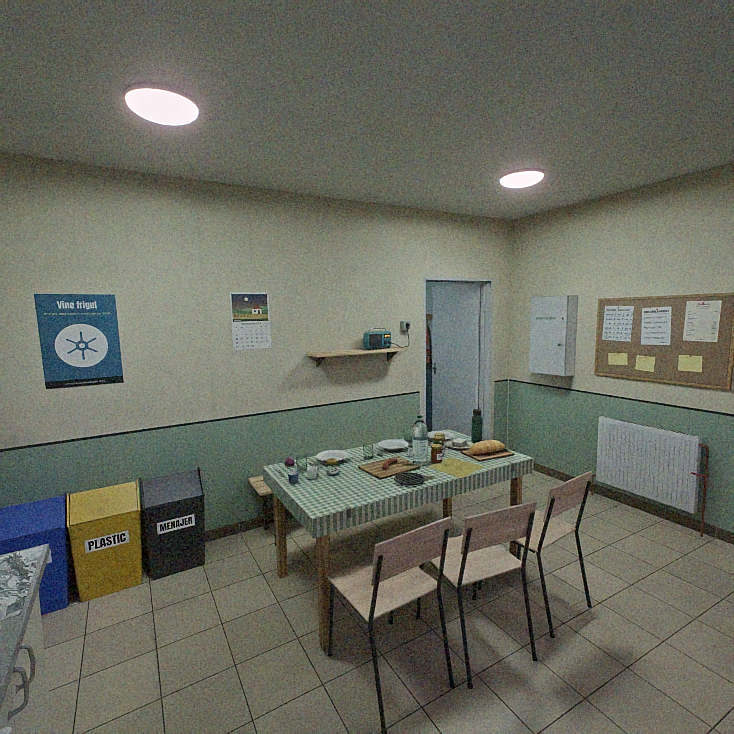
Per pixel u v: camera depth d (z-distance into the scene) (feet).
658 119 7.394
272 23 4.707
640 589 8.775
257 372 11.081
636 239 11.645
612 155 9.021
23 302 8.611
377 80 5.858
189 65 5.459
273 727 6.030
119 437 9.662
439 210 13.362
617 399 12.410
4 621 3.993
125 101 6.202
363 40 5.015
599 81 6.086
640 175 10.467
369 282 12.474
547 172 9.969
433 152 8.506
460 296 16.187
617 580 9.057
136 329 9.618
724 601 8.440
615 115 7.166
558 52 5.371
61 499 8.682
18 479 8.856
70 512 8.580
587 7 4.616
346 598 6.415
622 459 12.154
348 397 12.511
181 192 9.797
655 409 11.565
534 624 7.832
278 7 4.473
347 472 8.701
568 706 6.269
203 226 10.093
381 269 12.633
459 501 12.804
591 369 13.017
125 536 8.947
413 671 6.869
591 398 13.085
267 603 8.518
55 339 8.909
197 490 9.655
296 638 7.599
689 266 10.656
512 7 4.563
